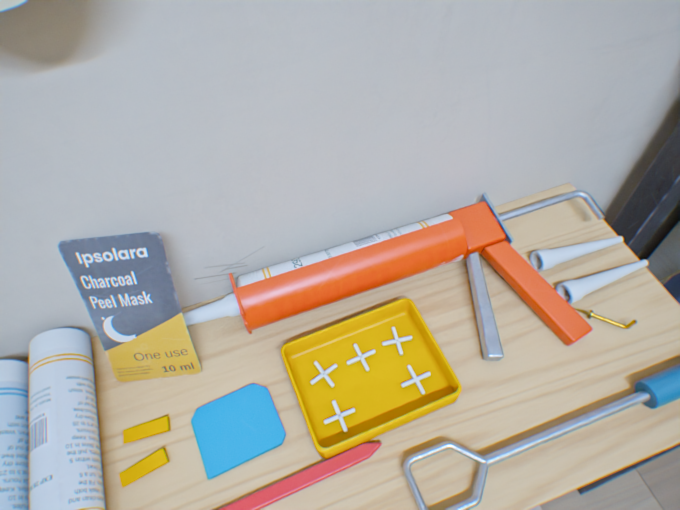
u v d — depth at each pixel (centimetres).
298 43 31.7
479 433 41.3
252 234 44.5
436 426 41.8
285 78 33.3
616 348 45.0
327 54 33.0
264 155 37.9
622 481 94.0
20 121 29.3
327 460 39.9
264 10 29.3
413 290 49.5
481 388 43.4
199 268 45.6
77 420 39.3
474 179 49.9
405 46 34.7
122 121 31.6
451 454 40.4
